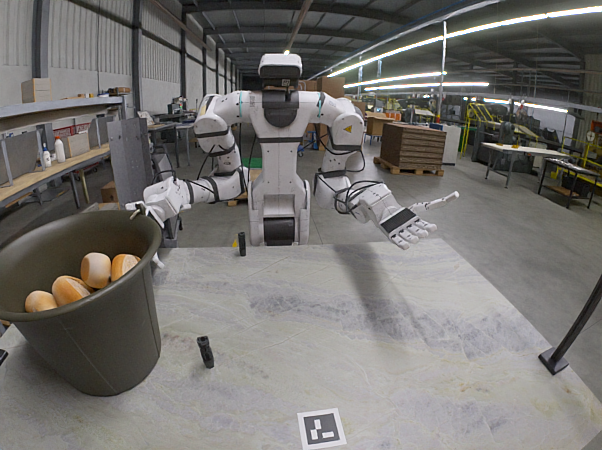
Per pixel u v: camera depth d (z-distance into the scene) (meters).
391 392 0.381
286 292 0.630
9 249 0.299
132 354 0.337
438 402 0.351
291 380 0.410
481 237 2.568
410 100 11.970
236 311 0.562
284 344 0.484
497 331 0.481
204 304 0.575
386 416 0.340
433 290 0.633
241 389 0.387
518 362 0.392
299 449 0.296
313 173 4.713
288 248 0.822
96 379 0.295
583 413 0.239
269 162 0.856
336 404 0.367
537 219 3.103
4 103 2.495
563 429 0.231
